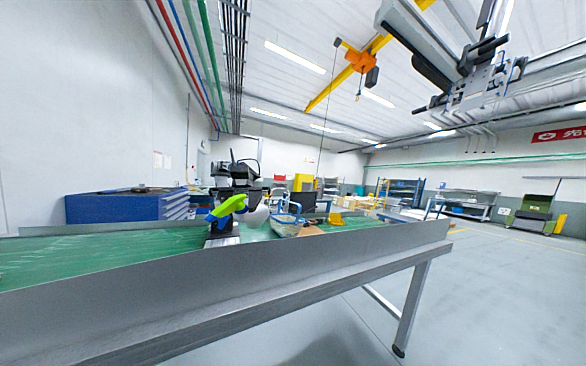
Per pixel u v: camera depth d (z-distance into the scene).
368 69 2.329
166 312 0.254
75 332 0.208
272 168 6.128
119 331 0.228
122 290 0.222
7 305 0.177
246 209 0.288
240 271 0.300
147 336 0.224
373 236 0.482
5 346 0.182
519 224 3.436
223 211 0.231
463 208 4.615
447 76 1.157
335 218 0.956
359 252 0.465
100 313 0.216
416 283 0.670
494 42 0.927
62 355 0.195
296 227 0.632
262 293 0.323
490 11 0.954
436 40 0.923
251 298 0.308
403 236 0.569
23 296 0.181
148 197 0.983
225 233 0.559
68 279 0.195
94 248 0.452
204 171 4.434
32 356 0.192
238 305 0.289
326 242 0.392
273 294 0.323
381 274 0.485
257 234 0.656
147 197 0.981
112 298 0.219
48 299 0.191
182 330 0.240
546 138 3.572
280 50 2.212
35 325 0.190
